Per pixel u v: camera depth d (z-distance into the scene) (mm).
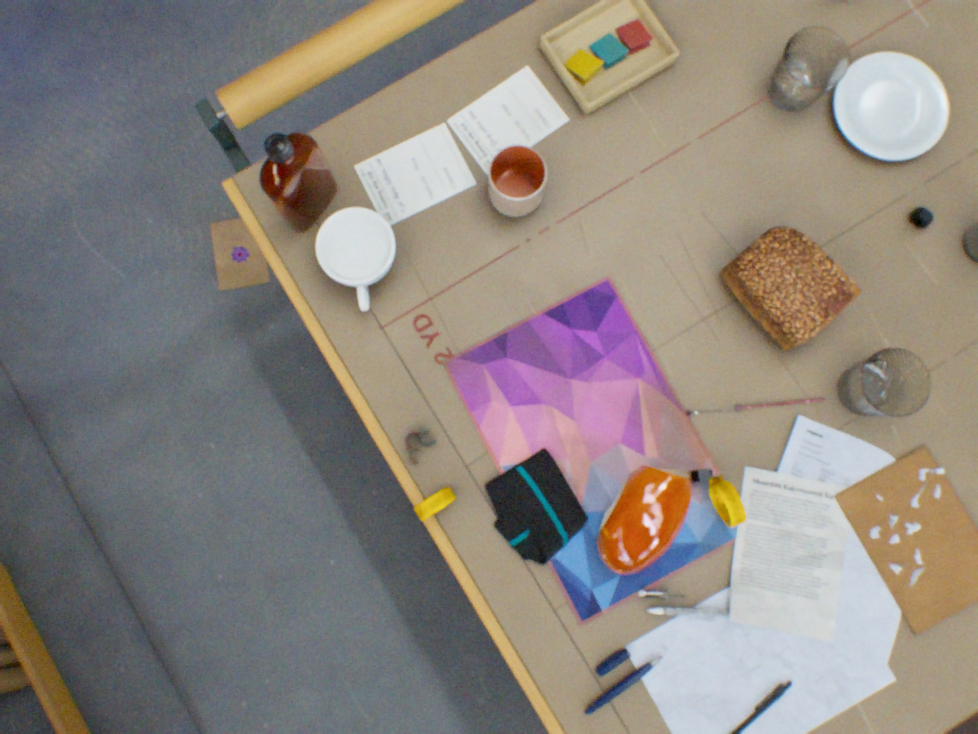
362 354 1156
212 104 2162
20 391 2058
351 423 2044
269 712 1949
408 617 1978
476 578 1113
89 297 2091
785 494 1126
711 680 1093
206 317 2082
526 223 1182
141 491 2022
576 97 1194
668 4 1228
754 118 1202
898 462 1128
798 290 1066
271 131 2151
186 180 2133
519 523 1114
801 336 1072
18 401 2055
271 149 976
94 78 2173
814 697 1090
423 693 1954
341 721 1946
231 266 2097
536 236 1179
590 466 1132
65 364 2067
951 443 1136
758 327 1159
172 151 2144
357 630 1975
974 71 1211
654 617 1105
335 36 1143
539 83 1211
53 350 2072
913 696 1090
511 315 1163
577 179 1191
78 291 2093
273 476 2026
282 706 1951
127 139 2149
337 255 1157
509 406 1143
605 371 1150
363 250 1169
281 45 2184
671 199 1186
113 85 2170
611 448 1135
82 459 2034
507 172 1191
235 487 2023
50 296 2092
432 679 1958
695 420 1142
